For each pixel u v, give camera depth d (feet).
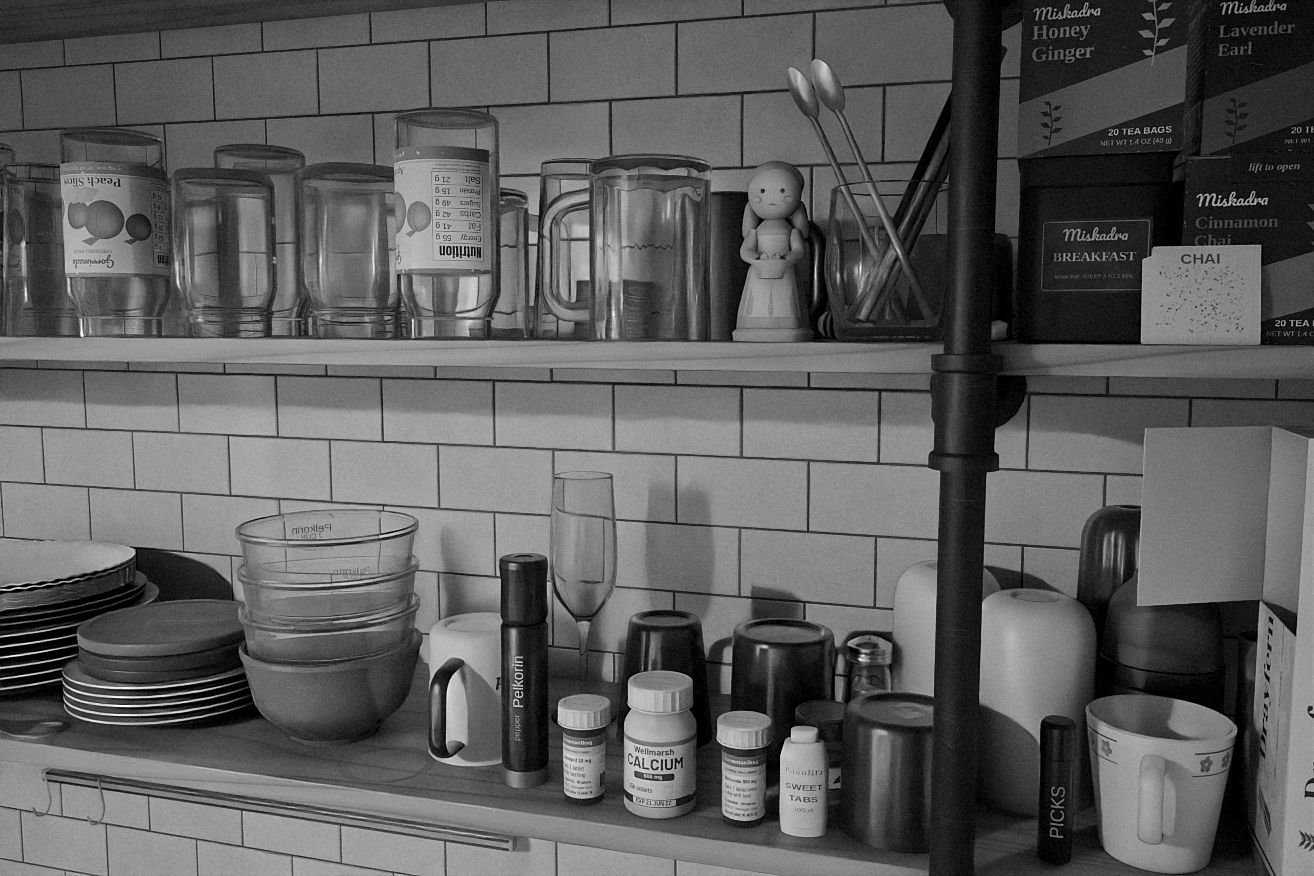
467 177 2.589
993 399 2.108
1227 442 2.319
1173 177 2.259
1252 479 2.341
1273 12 2.056
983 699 2.651
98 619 3.310
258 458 3.893
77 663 3.237
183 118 3.850
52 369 4.125
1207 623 2.568
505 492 3.622
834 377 3.269
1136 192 2.137
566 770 2.642
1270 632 2.282
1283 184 2.073
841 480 3.293
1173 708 2.500
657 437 3.449
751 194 2.418
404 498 3.735
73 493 4.147
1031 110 2.187
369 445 3.755
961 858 2.192
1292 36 2.052
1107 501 3.081
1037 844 2.393
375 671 2.927
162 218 2.978
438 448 3.683
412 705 3.328
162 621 3.305
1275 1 2.054
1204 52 2.111
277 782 2.797
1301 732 2.108
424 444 3.697
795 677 2.828
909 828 2.399
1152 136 2.121
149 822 4.193
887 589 3.284
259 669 2.897
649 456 3.464
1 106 4.073
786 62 3.226
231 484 3.937
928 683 2.929
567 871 3.687
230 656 3.145
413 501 3.726
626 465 3.489
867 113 3.171
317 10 3.558
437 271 2.593
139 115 3.902
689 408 3.410
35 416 4.165
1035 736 2.575
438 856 3.830
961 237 2.080
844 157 3.201
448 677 2.774
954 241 2.092
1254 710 2.398
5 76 4.055
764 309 2.410
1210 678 2.567
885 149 3.166
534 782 2.738
